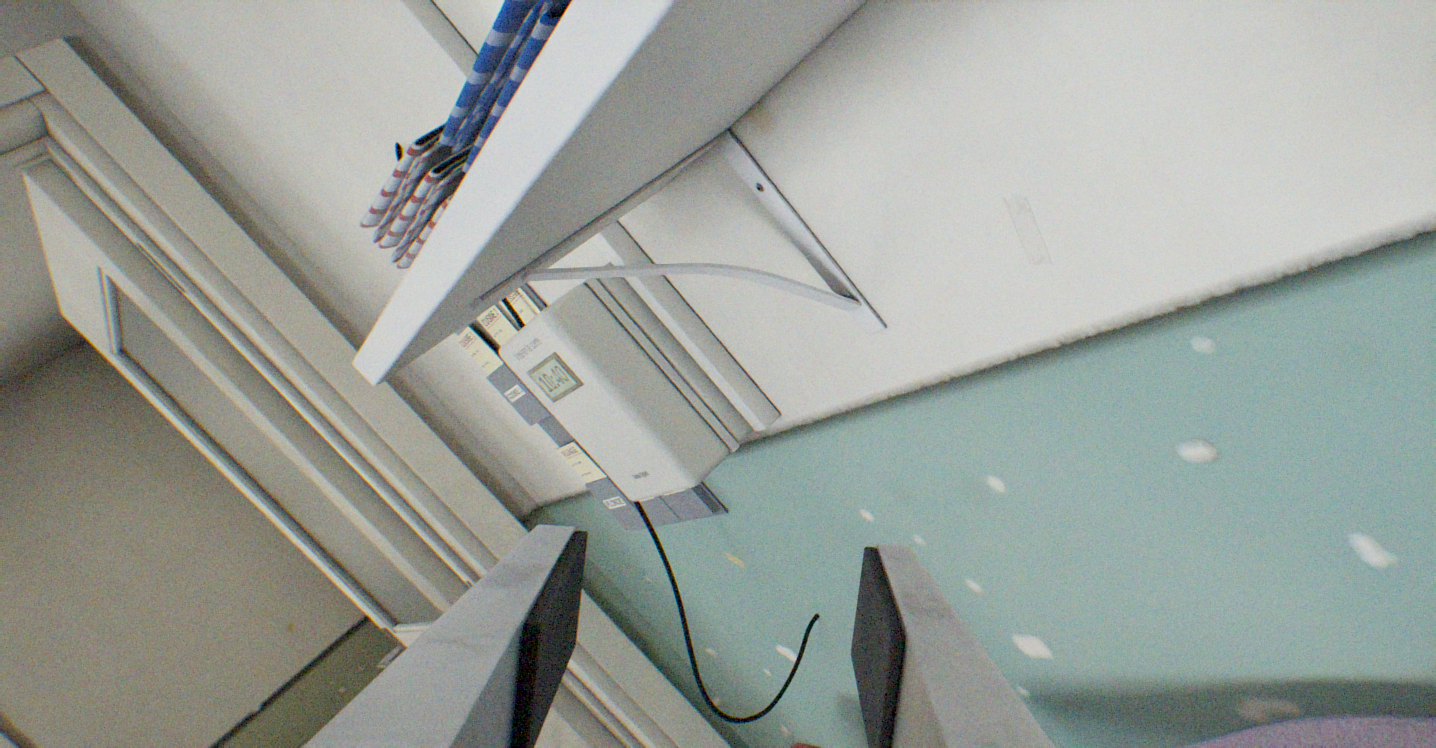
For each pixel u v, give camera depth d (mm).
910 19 538
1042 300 614
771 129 665
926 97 566
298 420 1555
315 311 1464
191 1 1128
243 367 1530
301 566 3426
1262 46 433
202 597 3242
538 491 1549
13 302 2558
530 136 308
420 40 872
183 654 3175
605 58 259
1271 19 424
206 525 3299
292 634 3360
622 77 268
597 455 962
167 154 1405
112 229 1478
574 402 908
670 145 520
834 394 833
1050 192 556
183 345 1544
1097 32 476
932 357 719
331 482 1559
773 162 686
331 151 1163
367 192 1177
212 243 1409
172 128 1429
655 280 869
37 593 3008
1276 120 451
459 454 1543
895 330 725
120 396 3254
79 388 3197
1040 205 566
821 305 761
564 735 1756
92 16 1376
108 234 1473
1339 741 613
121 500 3185
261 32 1066
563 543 137
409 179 532
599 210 580
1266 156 465
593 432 928
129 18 1290
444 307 482
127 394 3266
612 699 1580
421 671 98
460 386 1445
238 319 1434
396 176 533
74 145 1354
